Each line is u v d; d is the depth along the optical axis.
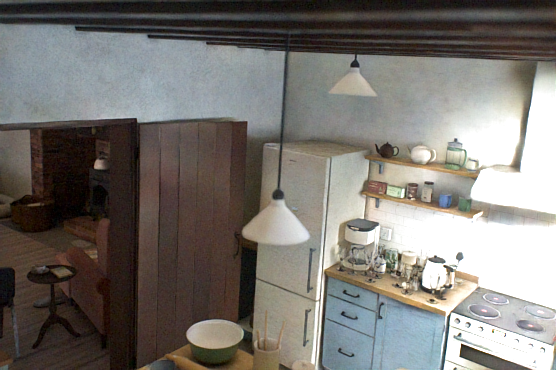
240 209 4.248
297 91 4.695
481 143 3.781
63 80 3.099
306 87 4.631
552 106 3.313
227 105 4.207
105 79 3.313
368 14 1.053
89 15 1.654
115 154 3.692
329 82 4.482
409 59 4.029
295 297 4.129
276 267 4.212
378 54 3.818
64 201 7.889
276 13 1.178
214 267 4.176
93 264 4.575
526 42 1.661
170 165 3.719
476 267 3.905
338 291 3.966
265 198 4.194
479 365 3.381
